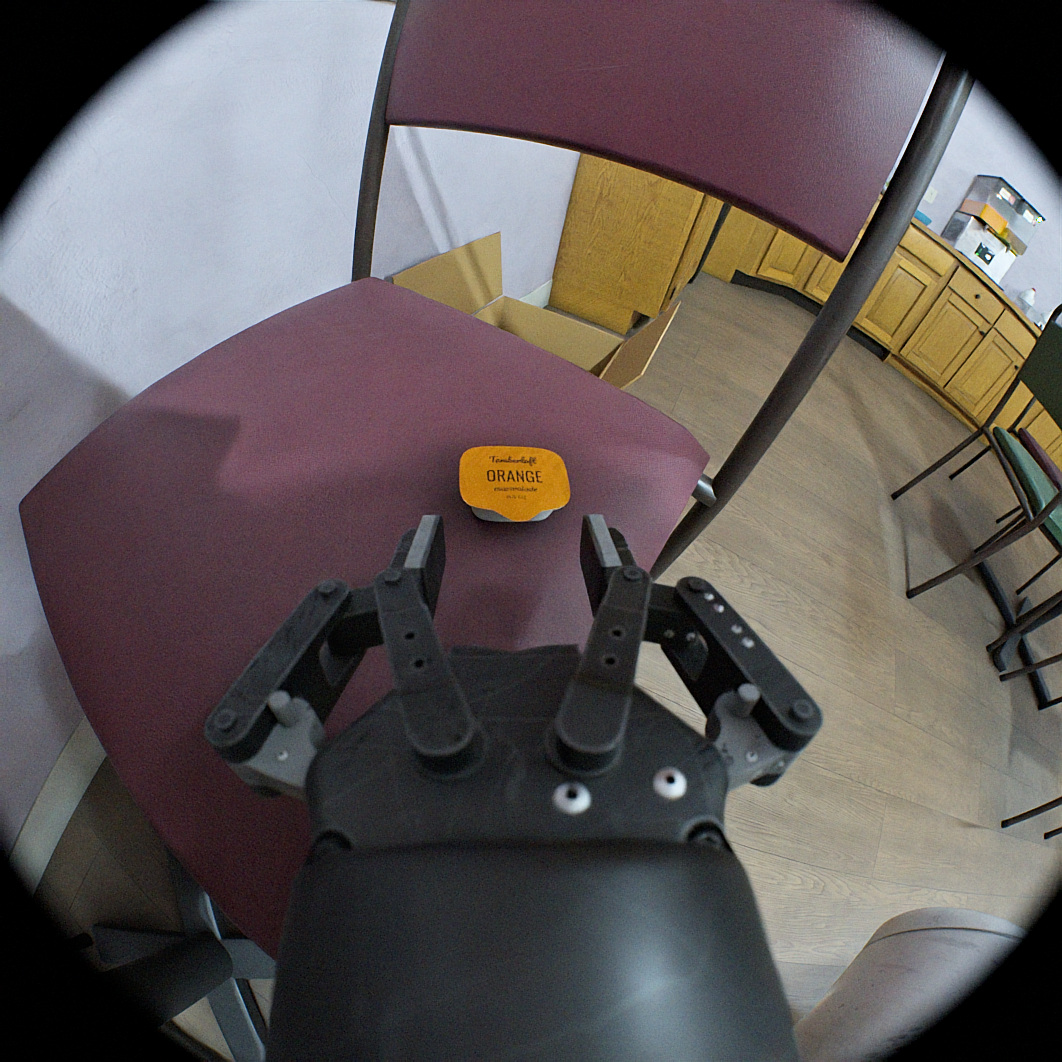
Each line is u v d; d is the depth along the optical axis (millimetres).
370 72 293
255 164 275
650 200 903
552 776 66
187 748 115
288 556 172
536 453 207
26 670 232
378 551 181
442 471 215
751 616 745
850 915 420
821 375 1514
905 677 725
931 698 702
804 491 1002
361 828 54
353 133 350
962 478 1428
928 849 487
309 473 199
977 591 971
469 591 177
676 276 1064
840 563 879
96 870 260
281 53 191
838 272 1776
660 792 63
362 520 189
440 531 150
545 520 206
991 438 735
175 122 165
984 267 1334
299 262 423
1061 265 1010
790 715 75
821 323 203
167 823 95
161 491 172
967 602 925
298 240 399
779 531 892
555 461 206
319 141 321
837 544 915
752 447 273
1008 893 381
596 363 918
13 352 147
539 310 870
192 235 268
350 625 108
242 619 150
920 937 66
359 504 195
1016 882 394
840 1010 60
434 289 653
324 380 240
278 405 221
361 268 360
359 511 192
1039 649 900
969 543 1119
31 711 238
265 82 207
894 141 110
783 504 950
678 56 133
